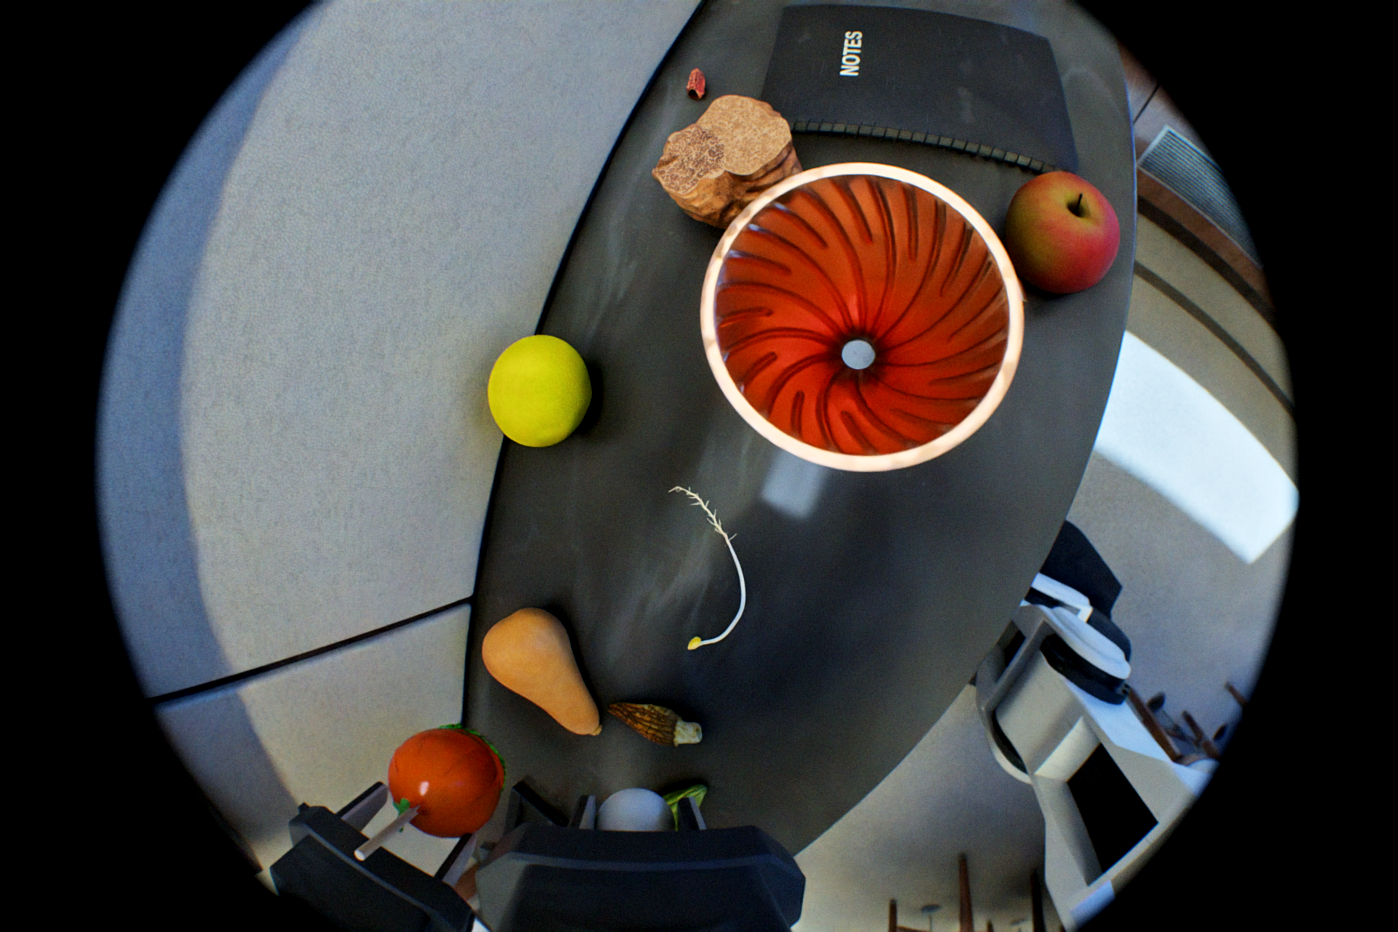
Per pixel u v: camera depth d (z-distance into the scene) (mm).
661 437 248
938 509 186
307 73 61
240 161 60
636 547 260
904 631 195
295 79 58
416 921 78
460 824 165
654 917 65
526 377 208
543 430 221
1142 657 619
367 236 138
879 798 964
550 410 215
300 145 82
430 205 159
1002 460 171
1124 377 657
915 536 192
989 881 749
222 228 69
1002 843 758
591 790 303
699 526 241
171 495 80
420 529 248
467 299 212
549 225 237
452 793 171
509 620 253
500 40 125
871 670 202
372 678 235
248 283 93
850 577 207
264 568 140
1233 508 467
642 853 95
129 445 54
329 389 155
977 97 139
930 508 188
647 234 245
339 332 148
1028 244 125
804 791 220
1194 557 548
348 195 117
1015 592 169
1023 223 123
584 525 276
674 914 66
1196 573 541
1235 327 417
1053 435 158
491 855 87
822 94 178
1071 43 96
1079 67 102
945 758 883
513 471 304
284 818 138
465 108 140
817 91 179
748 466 227
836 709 211
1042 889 625
